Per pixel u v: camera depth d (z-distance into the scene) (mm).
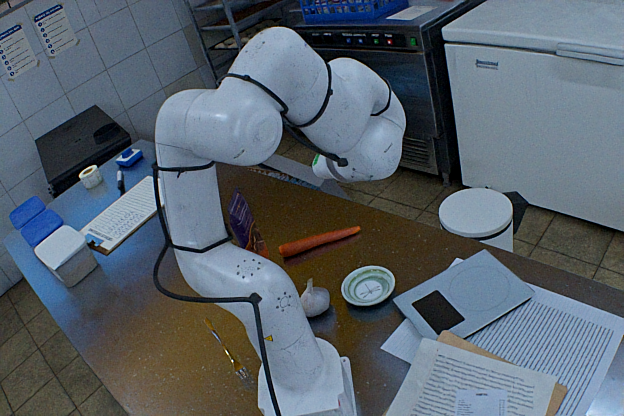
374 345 794
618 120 1589
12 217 1417
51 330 2455
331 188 2267
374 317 840
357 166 669
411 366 728
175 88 3419
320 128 576
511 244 1668
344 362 777
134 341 946
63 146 2377
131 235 1266
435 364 716
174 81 3396
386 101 641
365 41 2148
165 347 912
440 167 2433
